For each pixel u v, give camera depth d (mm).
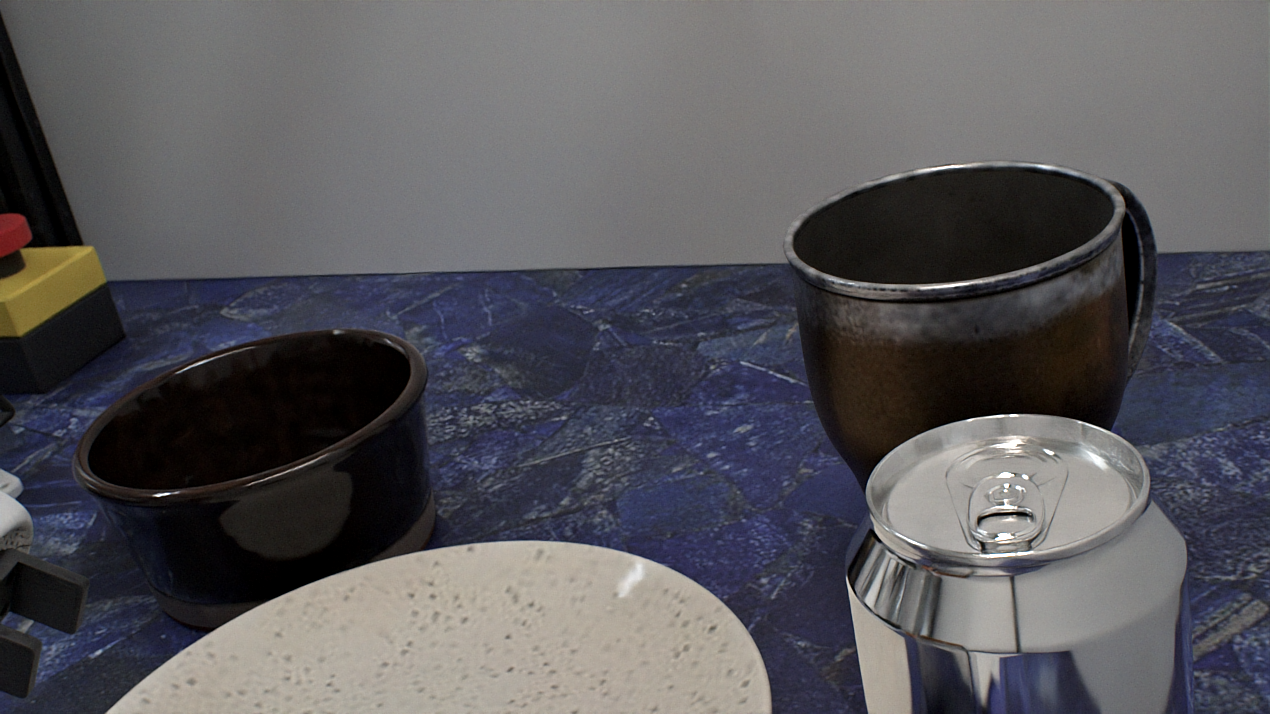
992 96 681
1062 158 682
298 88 815
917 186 481
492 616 501
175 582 534
